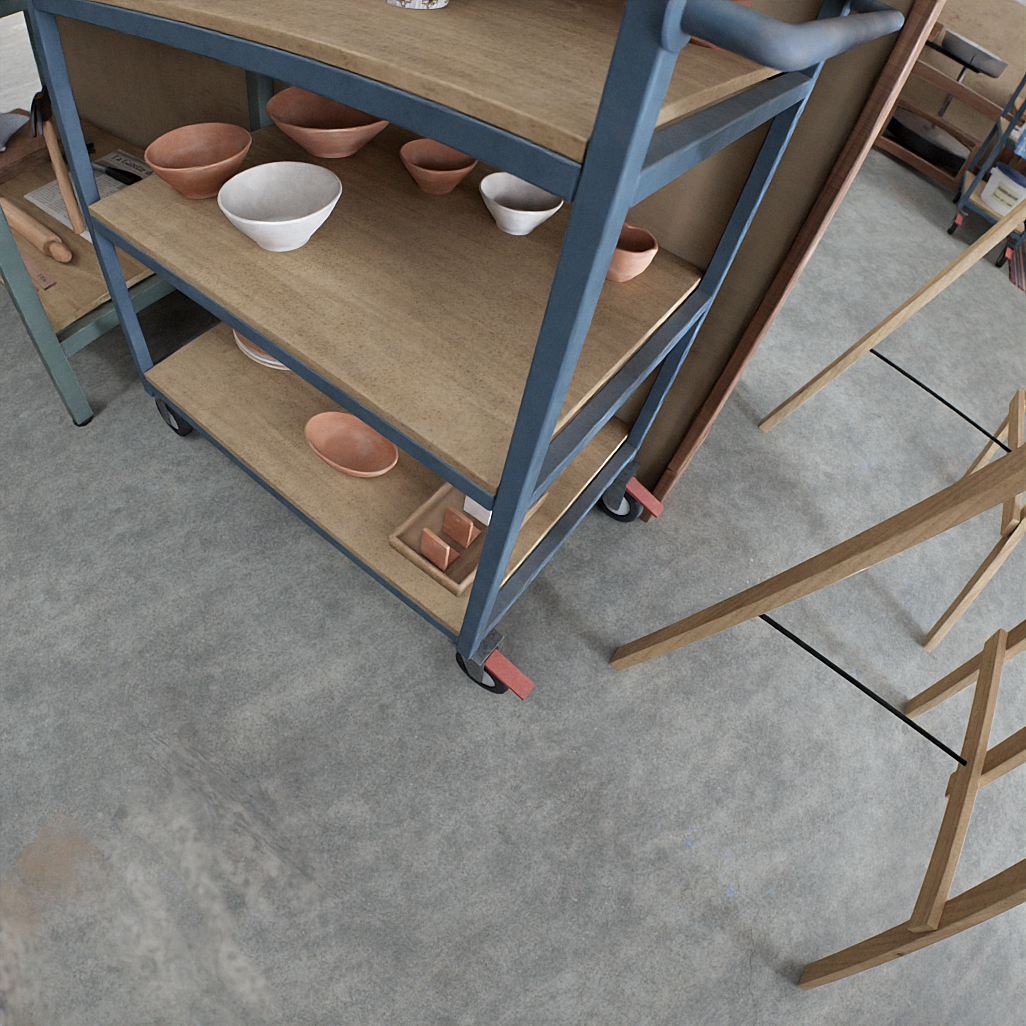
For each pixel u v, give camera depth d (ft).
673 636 2.918
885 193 8.379
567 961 2.569
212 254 2.281
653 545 3.962
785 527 4.208
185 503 3.639
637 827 2.979
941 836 2.084
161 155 2.422
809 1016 2.466
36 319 3.070
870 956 2.092
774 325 5.558
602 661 3.477
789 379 5.136
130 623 3.171
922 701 3.304
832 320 5.821
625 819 2.996
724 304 2.821
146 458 3.772
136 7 1.361
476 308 2.280
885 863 2.960
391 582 2.872
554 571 3.757
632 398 3.578
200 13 1.255
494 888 2.731
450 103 1.077
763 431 4.710
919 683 3.650
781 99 1.576
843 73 1.832
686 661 3.543
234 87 3.772
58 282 3.543
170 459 3.795
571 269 1.178
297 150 2.828
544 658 3.442
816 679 3.580
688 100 1.230
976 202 7.600
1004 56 8.574
